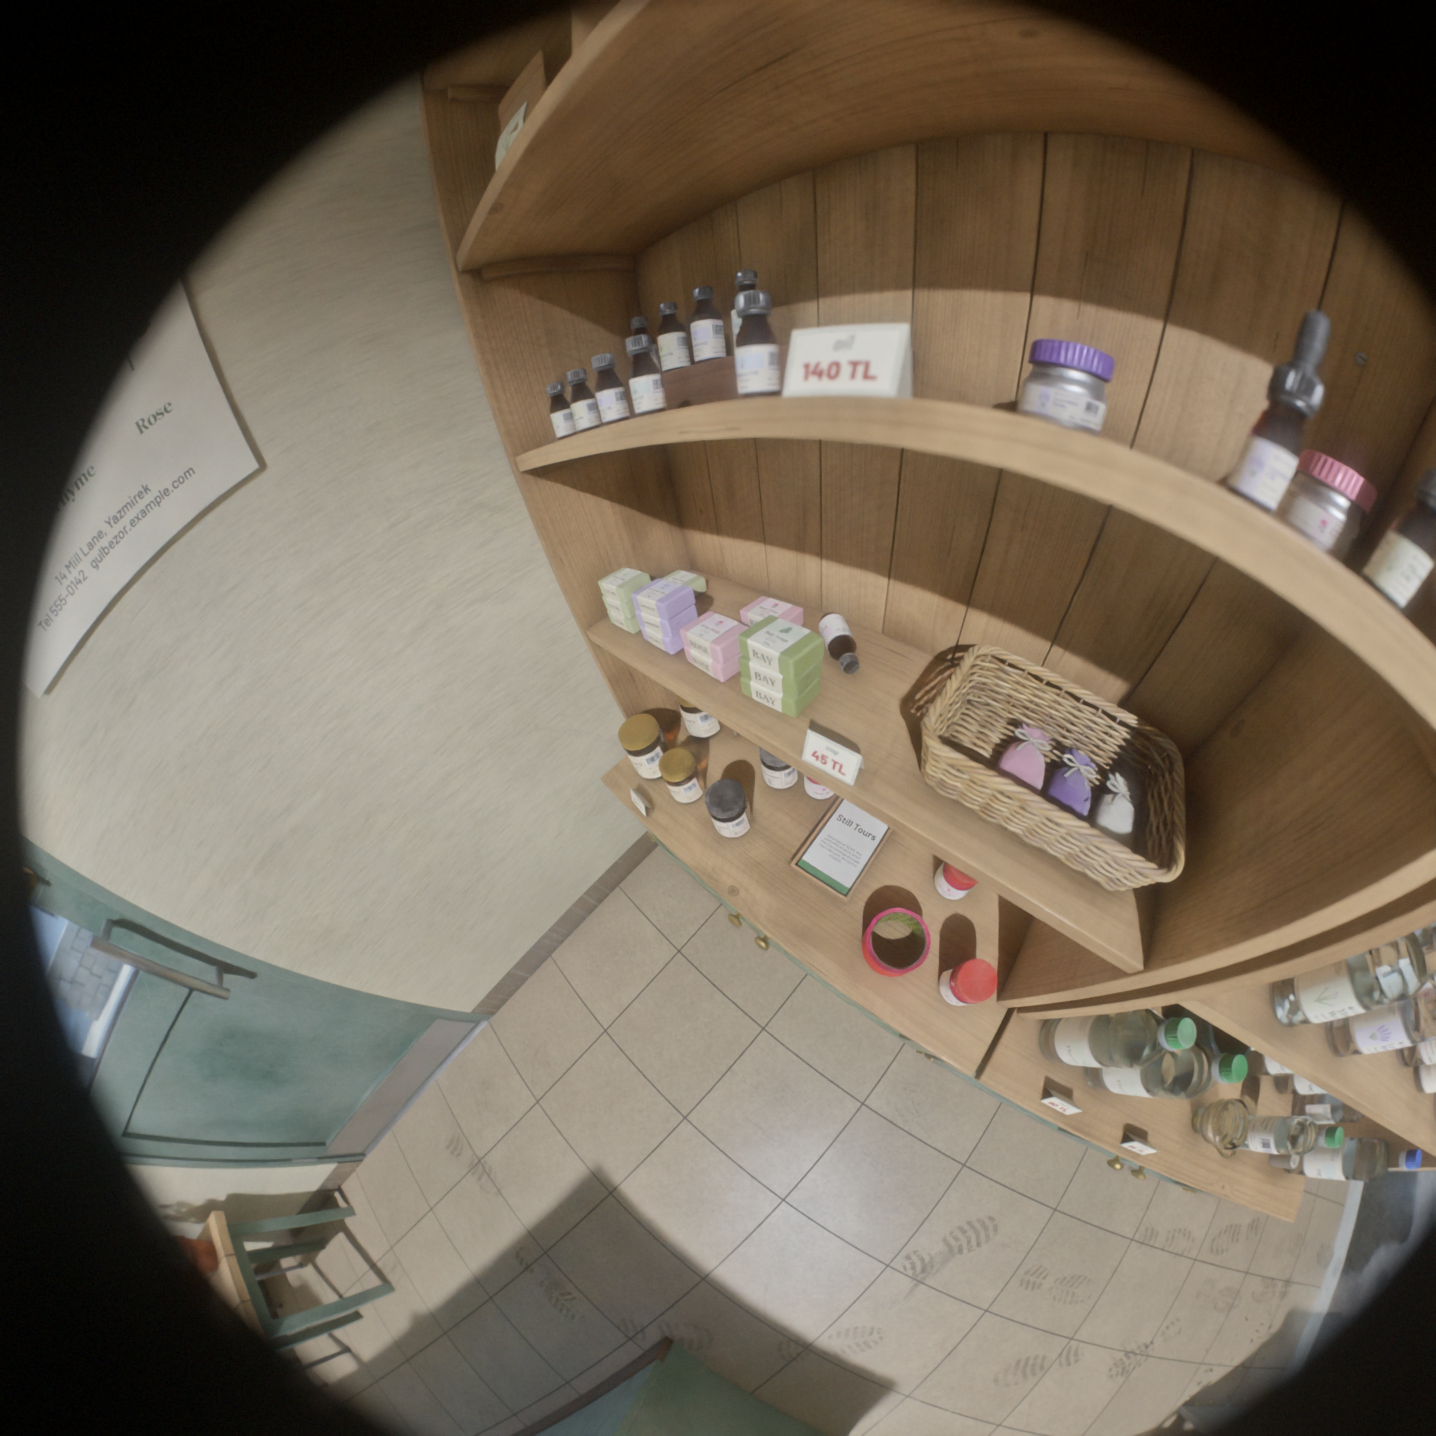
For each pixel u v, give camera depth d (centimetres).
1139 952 23.1
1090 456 8.5
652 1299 35.8
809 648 35.9
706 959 96.2
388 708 38.4
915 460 31.2
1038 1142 58.7
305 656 24.6
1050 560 29.7
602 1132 64.8
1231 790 21.0
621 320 29.7
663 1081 75.2
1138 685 30.8
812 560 49.4
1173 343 10.1
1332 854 8.8
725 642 41.7
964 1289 36.1
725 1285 40.6
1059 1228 41.8
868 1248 47.1
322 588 23.6
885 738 38.9
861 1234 49.8
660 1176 59.0
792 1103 72.4
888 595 45.8
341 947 37.9
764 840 68.0
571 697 68.6
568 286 21.7
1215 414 11.6
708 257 21.6
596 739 79.0
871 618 50.2
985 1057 44.7
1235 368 8.2
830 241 16.7
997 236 11.1
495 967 76.6
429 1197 39.5
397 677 38.1
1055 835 26.7
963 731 38.2
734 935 100.5
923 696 42.7
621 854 104.6
